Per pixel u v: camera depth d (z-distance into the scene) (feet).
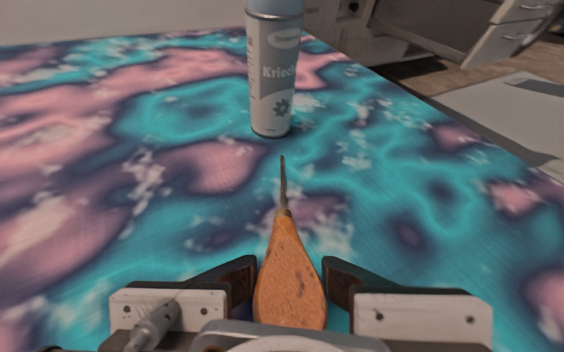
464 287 0.517
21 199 0.602
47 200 0.605
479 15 2.563
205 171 0.709
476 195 0.710
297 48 0.614
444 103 5.830
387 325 0.222
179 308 0.234
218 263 0.520
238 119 0.908
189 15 1.537
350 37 3.898
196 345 0.175
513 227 0.637
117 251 0.525
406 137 0.895
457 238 0.602
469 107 5.770
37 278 0.477
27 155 0.709
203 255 0.531
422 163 0.796
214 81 1.111
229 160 0.748
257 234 0.575
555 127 5.363
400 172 0.759
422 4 3.046
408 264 0.546
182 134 0.824
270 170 0.729
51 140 0.761
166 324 0.208
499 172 0.789
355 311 0.232
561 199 0.720
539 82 7.134
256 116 0.777
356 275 0.355
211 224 0.586
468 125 5.192
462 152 0.852
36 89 0.967
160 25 1.503
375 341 0.176
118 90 1.001
